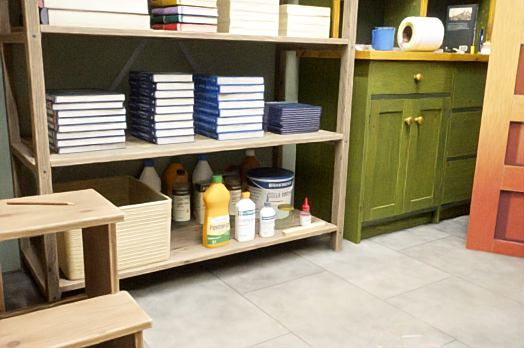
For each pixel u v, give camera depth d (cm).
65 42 191.6
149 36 159.2
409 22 241.0
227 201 193.3
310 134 210.0
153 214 173.4
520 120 212.8
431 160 253.5
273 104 218.6
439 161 255.9
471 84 257.2
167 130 179.1
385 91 224.2
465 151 266.3
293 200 270.5
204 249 192.2
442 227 261.1
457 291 190.4
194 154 231.9
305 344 153.2
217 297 180.9
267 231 205.7
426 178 254.3
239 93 191.2
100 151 164.5
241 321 165.3
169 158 225.4
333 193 221.7
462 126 260.4
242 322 164.7
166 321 164.0
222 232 194.3
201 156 225.1
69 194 144.5
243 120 194.3
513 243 224.0
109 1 157.5
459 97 254.0
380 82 221.3
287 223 223.8
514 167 217.5
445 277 202.2
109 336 116.5
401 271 206.7
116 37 189.2
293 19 198.3
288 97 254.5
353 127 227.6
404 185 244.7
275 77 246.6
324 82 239.9
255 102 195.4
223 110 188.2
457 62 247.5
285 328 161.8
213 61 227.4
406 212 250.7
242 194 198.0
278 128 206.2
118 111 166.6
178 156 227.6
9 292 180.5
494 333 162.1
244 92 191.5
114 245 130.9
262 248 226.9
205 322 164.1
